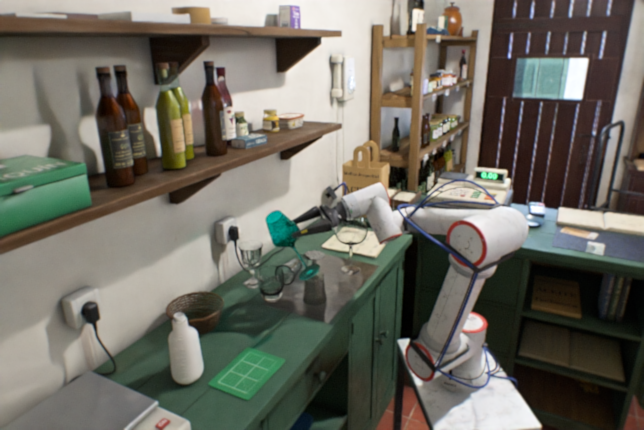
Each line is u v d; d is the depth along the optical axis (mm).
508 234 1098
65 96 1105
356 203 1460
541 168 3967
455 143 4279
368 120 2821
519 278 2027
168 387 1206
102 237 1259
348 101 2526
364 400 1977
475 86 4044
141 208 1365
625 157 3614
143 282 1414
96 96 1178
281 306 1575
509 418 1322
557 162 3894
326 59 2234
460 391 1420
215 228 1673
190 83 1463
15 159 967
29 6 1000
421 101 2662
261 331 1439
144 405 1018
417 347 1318
